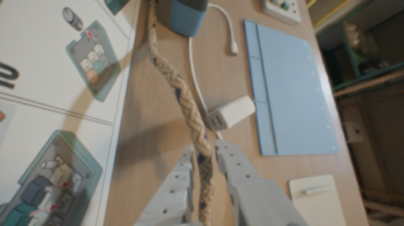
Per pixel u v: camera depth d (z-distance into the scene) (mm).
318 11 1438
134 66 178
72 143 95
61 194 88
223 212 166
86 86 107
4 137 65
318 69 320
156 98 176
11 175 67
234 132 201
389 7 1238
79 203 99
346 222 226
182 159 95
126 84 168
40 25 80
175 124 175
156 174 153
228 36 250
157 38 200
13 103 68
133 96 167
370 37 1400
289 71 278
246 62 248
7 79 67
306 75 294
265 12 306
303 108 262
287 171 214
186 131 178
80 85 102
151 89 177
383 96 1278
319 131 260
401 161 1233
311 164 234
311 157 239
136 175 147
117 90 140
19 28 71
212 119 182
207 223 118
